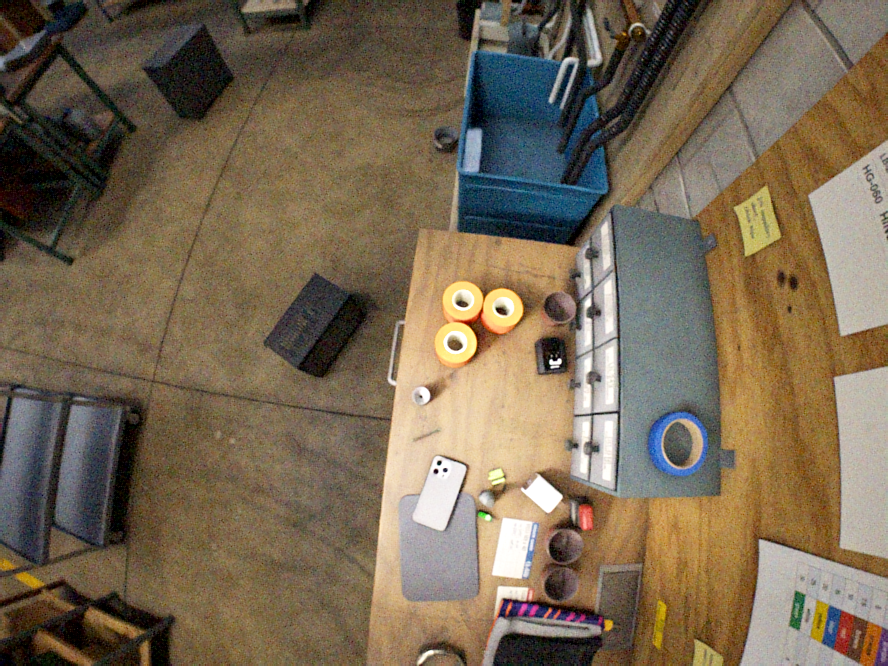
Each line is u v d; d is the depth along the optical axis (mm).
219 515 1481
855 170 297
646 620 608
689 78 601
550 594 618
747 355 494
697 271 611
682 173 752
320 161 2025
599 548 687
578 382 738
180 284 1790
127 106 2210
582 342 753
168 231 1881
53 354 1646
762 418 444
